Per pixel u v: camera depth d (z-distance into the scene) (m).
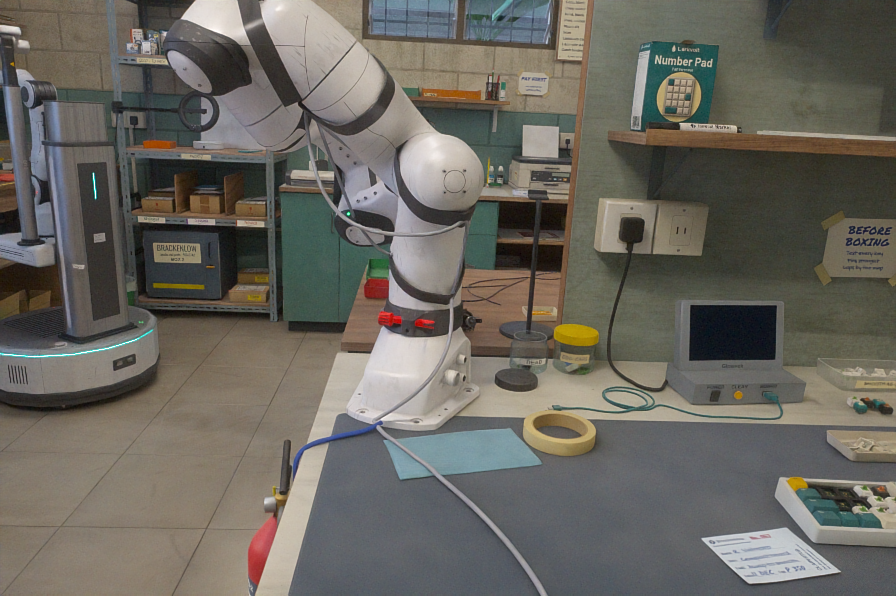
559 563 0.630
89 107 2.359
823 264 1.152
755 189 1.113
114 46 3.211
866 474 0.824
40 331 2.564
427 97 3.492
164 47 0.835
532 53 3.701
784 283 1.161
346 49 0.820
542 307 1.450
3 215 3.760
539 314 1.406
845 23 1.045
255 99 0.961
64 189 2.326
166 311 3.721
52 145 2.287
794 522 0.716
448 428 0.890
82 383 2.453
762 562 0.644
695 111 1.012
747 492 0.770
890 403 1.055
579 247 1.127
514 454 0.827
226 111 3.679
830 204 1.125
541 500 0.733
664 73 0.991
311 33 0.799
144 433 2.353
